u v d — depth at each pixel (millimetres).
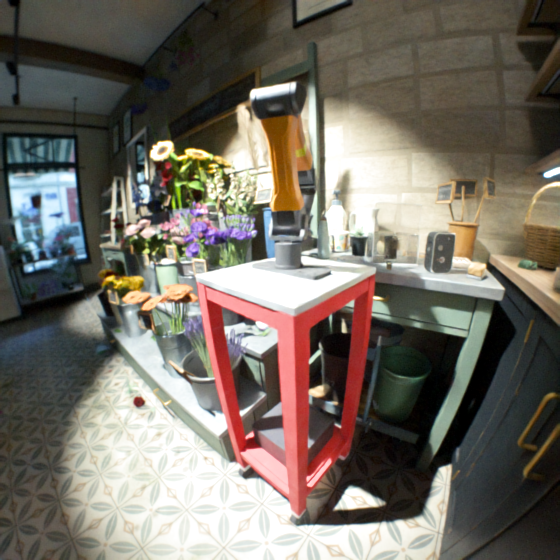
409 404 771
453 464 625
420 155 860
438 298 566
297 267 512
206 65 1377
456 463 600
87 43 1238
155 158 1025
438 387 912
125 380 1248
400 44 730
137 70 1814
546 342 311
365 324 572
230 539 508
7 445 601
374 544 481
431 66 701
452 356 914
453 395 588
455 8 542
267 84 1090
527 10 327
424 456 687
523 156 626
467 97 673
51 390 1035
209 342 553
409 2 623
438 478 665
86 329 1877
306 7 857
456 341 891
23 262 2083
